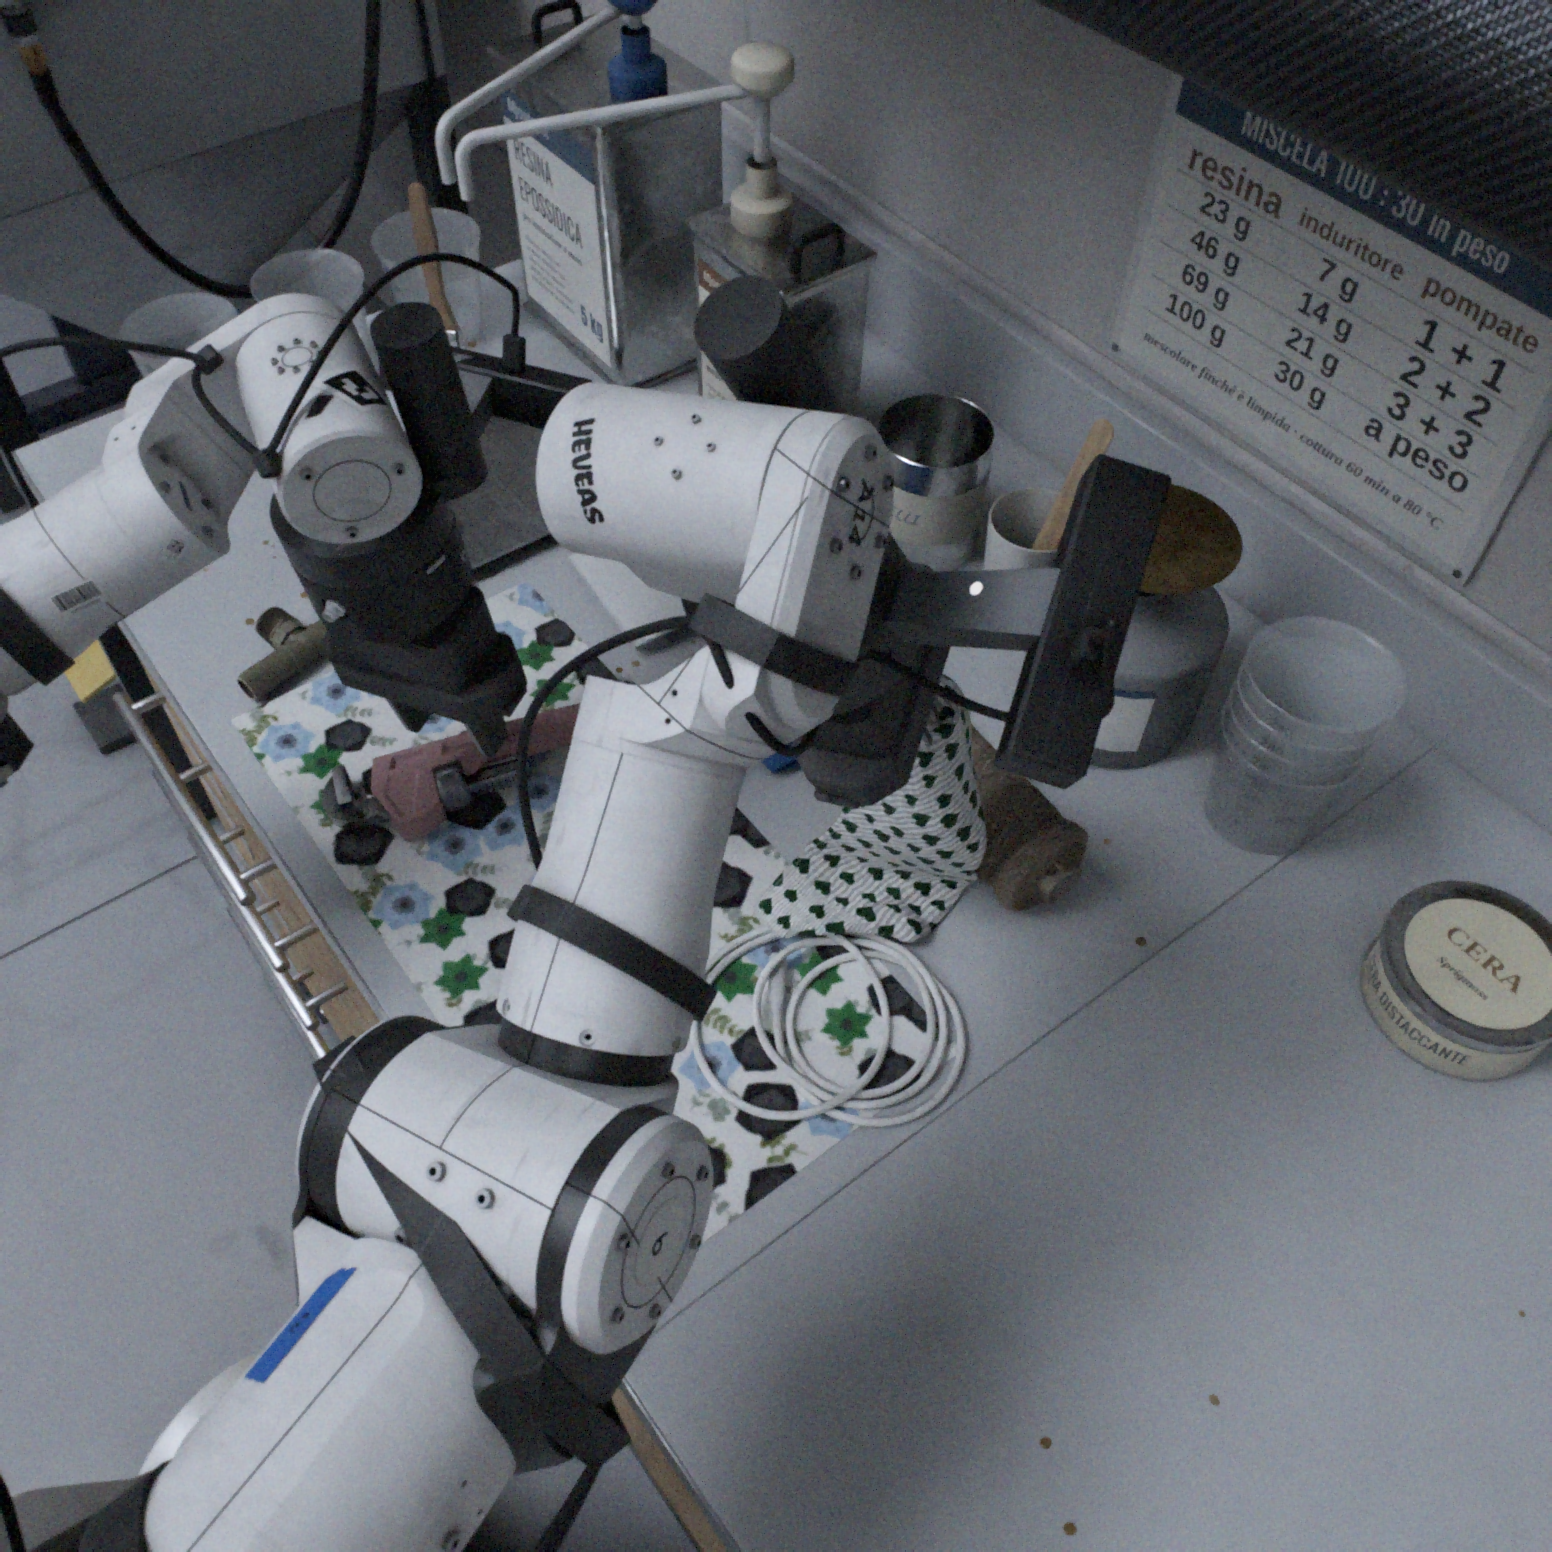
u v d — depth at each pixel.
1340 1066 0.821
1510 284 0.784
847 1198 0.766
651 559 0.511
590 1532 1.462
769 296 0.492
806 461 0.462
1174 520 0.889
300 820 0.917
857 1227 0.756
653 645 1.014
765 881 0.893
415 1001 0.837
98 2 1.262
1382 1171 0.782
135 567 0.659
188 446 0.691
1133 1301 0.735
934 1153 0.783
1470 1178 0.780
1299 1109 0.804
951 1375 0.710
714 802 0.495
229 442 0.706
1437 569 0.918
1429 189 0.511
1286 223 0.884
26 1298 1.598
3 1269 1.618
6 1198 1.671
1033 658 0.513
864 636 0.555
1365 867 0.910
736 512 0.474
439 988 0.841
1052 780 0.518
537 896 0.490
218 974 1.867
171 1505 0.399
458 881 0.889
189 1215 1.664
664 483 0.486
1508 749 0.923
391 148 2.042
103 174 1.364
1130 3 0.567
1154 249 0.980
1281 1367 0.715
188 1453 0.417
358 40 1.435
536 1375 0.435
